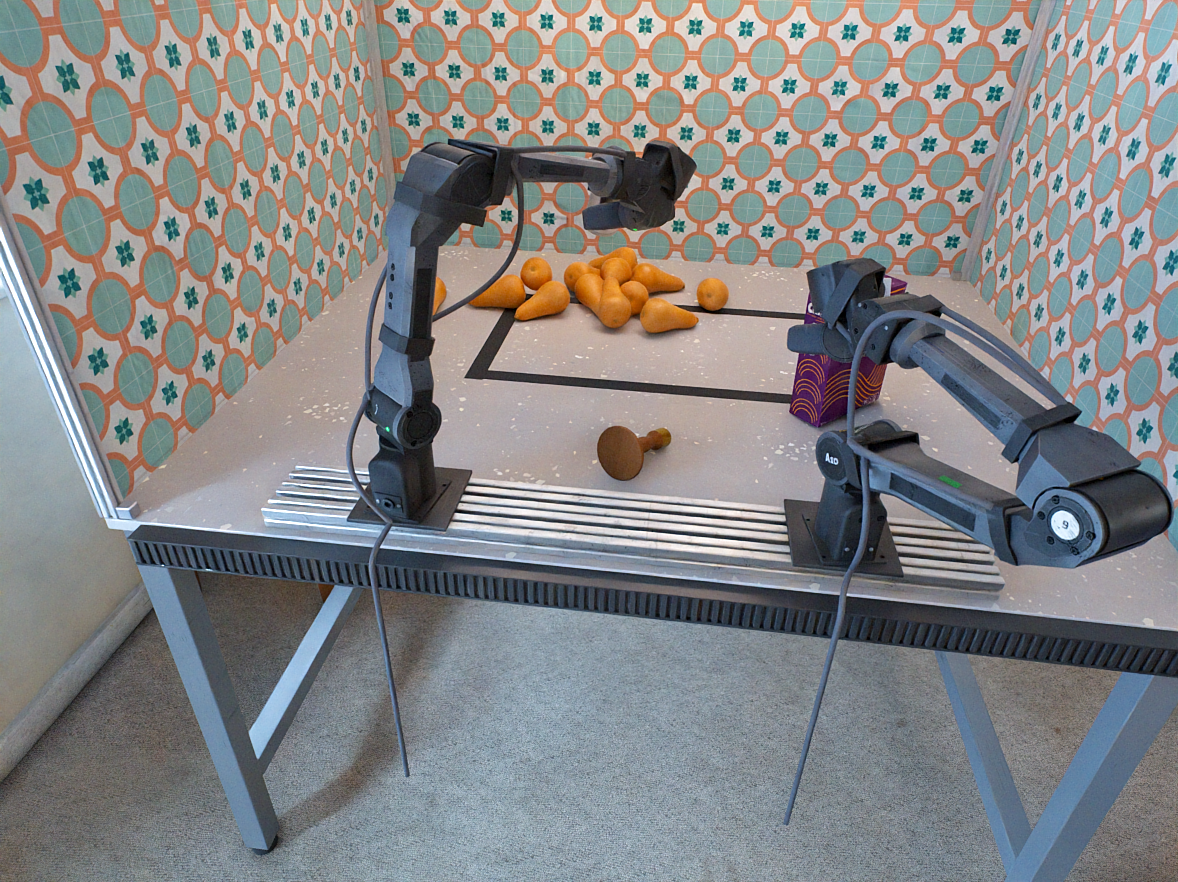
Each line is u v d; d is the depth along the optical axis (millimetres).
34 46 853
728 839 1495
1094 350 1244
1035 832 1195
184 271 1134
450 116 1764
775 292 1719
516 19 1642
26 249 862
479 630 1925
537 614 1974
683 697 1769
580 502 1018
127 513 1006
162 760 1611
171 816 1511
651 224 1094
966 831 1522
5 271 834
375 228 1814
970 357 740
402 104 1763
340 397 1289
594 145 1758
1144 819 1555
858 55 1600
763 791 1580
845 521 884
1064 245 1371
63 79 894
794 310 1638
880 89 1628
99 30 941
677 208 1810
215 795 1549
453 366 1391
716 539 958
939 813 1551
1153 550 1009
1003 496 731
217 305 1221
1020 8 1526
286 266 1422
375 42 1683
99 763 1604
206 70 1148
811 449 1189
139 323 1049
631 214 1108
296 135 1419
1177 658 879
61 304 916
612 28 1629
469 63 1699
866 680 1823
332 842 1474
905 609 912
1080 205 1329
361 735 1668
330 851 1459
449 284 1715
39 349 883
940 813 1551
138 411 1062
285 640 1885
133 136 1010
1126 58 1233
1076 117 1373
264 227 1337
